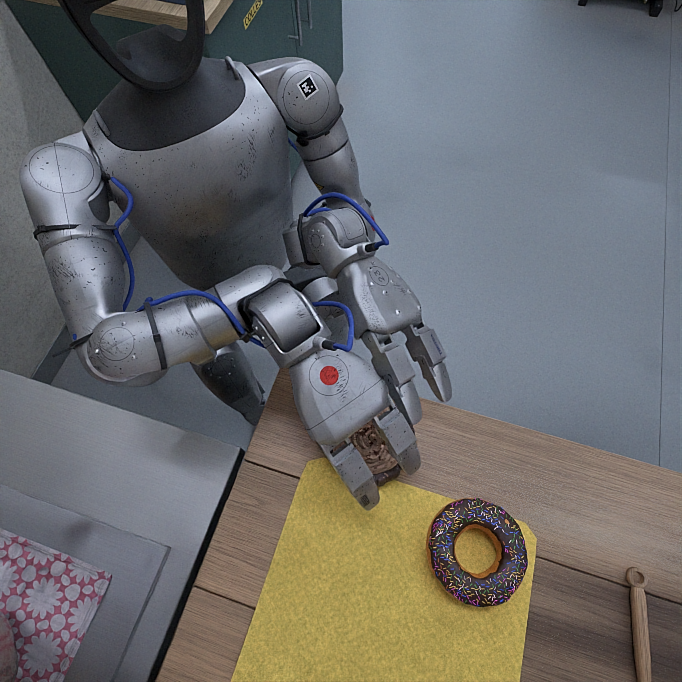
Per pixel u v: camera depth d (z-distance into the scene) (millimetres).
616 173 1872
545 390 1492
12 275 1294
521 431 542
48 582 527
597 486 514
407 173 1898
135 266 1734
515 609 463
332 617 464
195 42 384
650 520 498
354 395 413
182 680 447
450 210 1812
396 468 506
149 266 1732
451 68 2167
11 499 569
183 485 583
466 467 526
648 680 429
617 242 1729
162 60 403
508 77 2131
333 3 1705
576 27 2274
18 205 1254
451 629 457
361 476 426
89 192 436
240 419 1474
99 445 607
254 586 480
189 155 459
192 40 387
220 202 505
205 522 564
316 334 406
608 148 1931
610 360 1530
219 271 615
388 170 1907
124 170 447
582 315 1603
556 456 529
